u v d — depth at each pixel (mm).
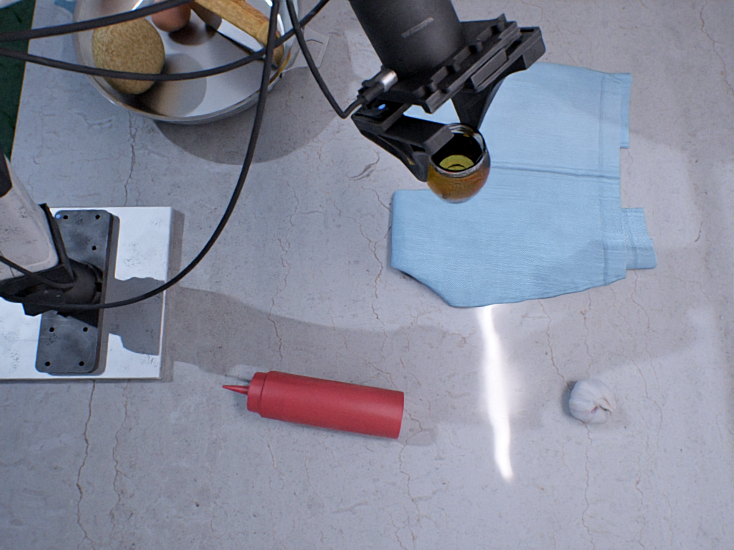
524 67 320
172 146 654
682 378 588
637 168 645
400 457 571
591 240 614
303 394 535
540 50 319
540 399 584
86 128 660
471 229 616
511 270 604
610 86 655
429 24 299
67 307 409
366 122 357
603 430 576
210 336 601
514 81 642
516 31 312
